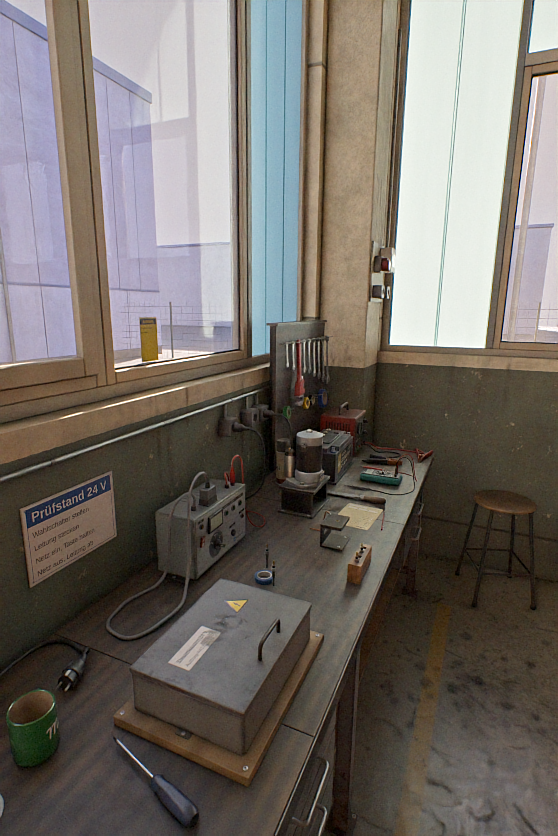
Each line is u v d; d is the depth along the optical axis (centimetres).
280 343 221.7
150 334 161.8
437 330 304.0
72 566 127.9
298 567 148.1
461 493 309.5
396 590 286.7
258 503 196.3
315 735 90.0
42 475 116.0
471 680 217.6
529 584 294.1
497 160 271.3
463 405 297.5
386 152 278.4
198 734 86.8
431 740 187.1
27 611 116.1
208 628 101.9
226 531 153.8
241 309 215.2
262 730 88.6
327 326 287.5
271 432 231.3
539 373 276.3
